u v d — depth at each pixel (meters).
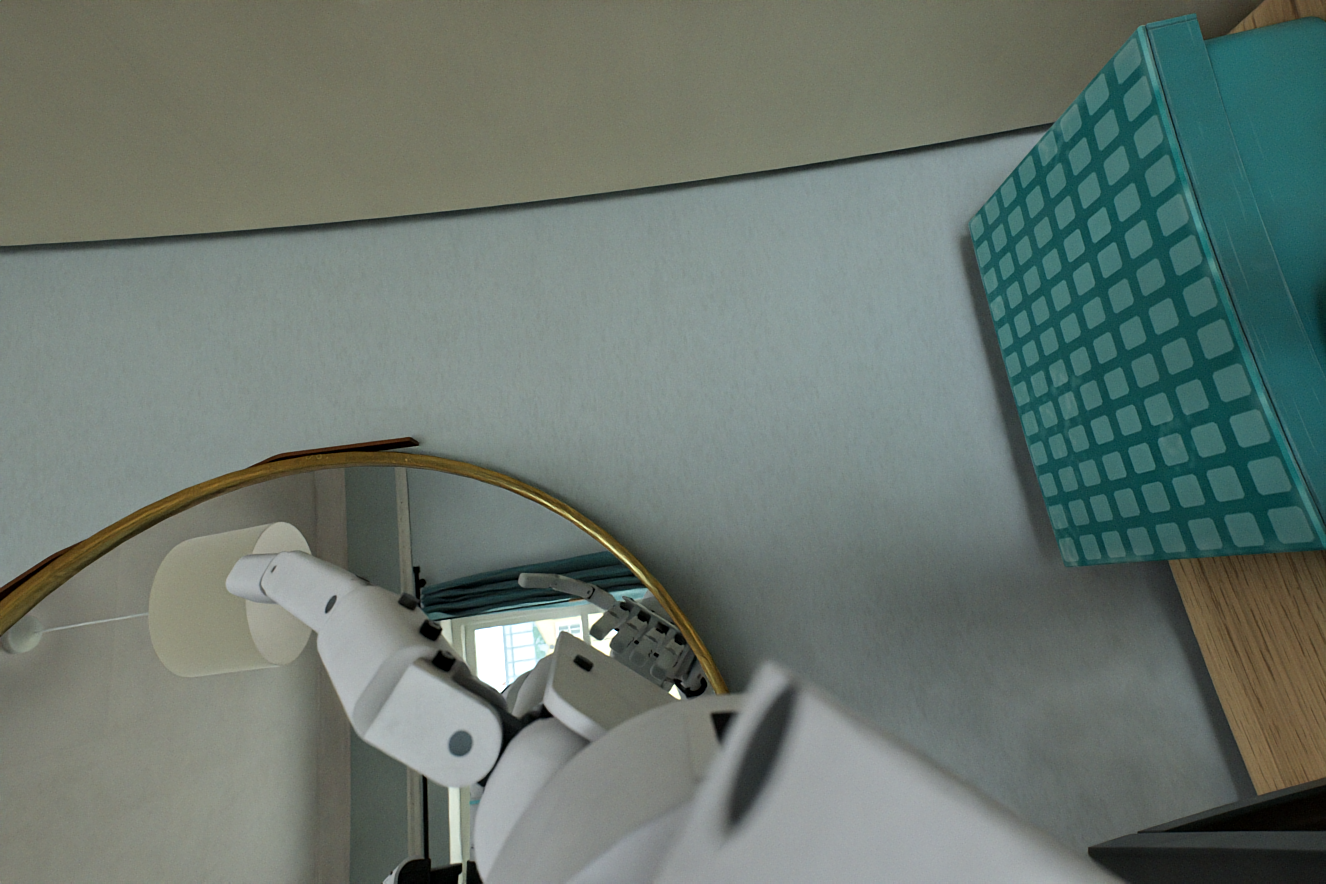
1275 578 0.378
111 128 0.397
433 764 0.120
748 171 0.499
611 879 0.064
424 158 0.440
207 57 0.355
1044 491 0.423
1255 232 0.302
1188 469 0.322
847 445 0.478
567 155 0.453
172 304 0.505
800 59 0.401
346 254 0.512
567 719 0.112
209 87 0.373
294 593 0.172
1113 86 0.340
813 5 0.367
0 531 0.475
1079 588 0.458
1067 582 0.458
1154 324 0.329
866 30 0.389
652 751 0.082
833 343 0.493
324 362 0.495
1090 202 0.359
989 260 0.448
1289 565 0.370
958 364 0.488
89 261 0.512
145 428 0.488
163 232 0.492
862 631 0.453
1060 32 0.419
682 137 0.451
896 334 0.493
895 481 0.473
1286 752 0.394
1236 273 0.298
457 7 0.339
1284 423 0.284
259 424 0.487
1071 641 0.451
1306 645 0.371
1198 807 0.434
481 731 0.121
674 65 0.390
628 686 0.163
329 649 0.140
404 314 0.502
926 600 0.457
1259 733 0.406
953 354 0.490
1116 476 0.364
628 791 0.074
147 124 0.395
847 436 0.479
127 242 0.514
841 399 0.485
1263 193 0.310
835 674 0.448
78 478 0.481
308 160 0.432
